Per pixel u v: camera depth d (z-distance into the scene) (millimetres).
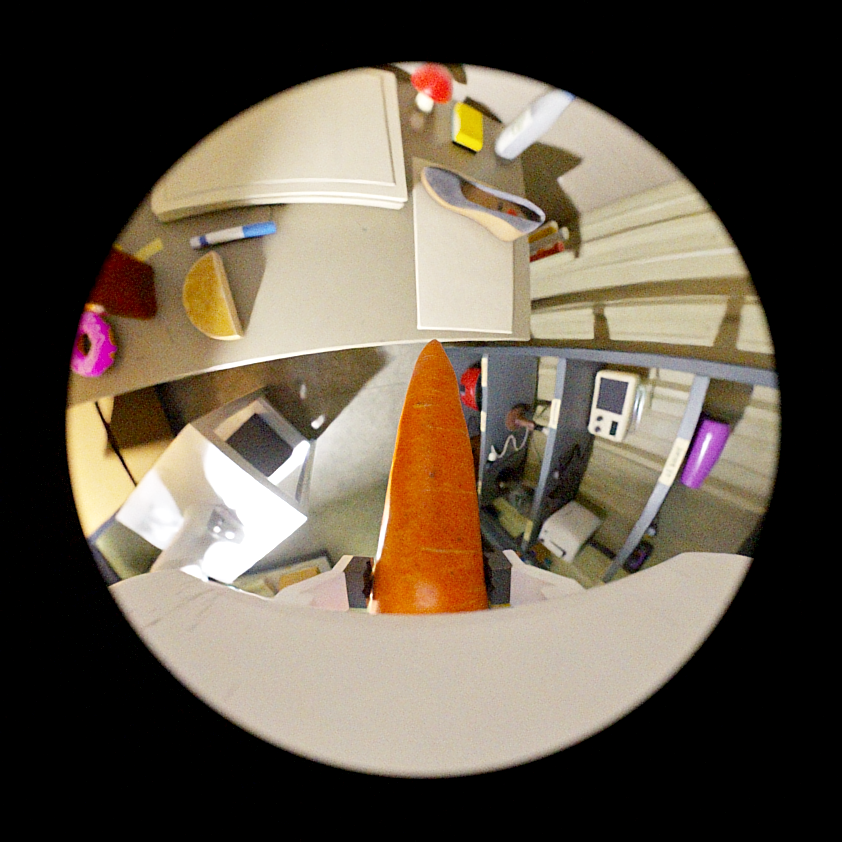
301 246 264
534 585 61
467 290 408
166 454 367
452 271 381
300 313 299
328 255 286
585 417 722
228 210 196
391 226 308
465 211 333
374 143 219
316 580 64
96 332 137
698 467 324
